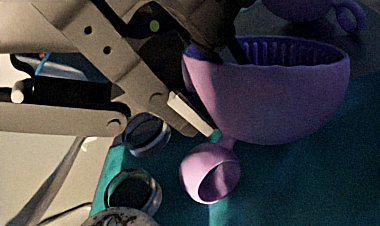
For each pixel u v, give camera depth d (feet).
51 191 0.965
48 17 0.167
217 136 0.595
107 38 0.216
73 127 0.266
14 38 0.178
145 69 0.276
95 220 0.358
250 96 0.328
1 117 0.205
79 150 1.364
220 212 0.445
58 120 0.250
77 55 3.573
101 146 1.577
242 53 0.362
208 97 0.374
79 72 1.576
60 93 0.266
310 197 0.388
